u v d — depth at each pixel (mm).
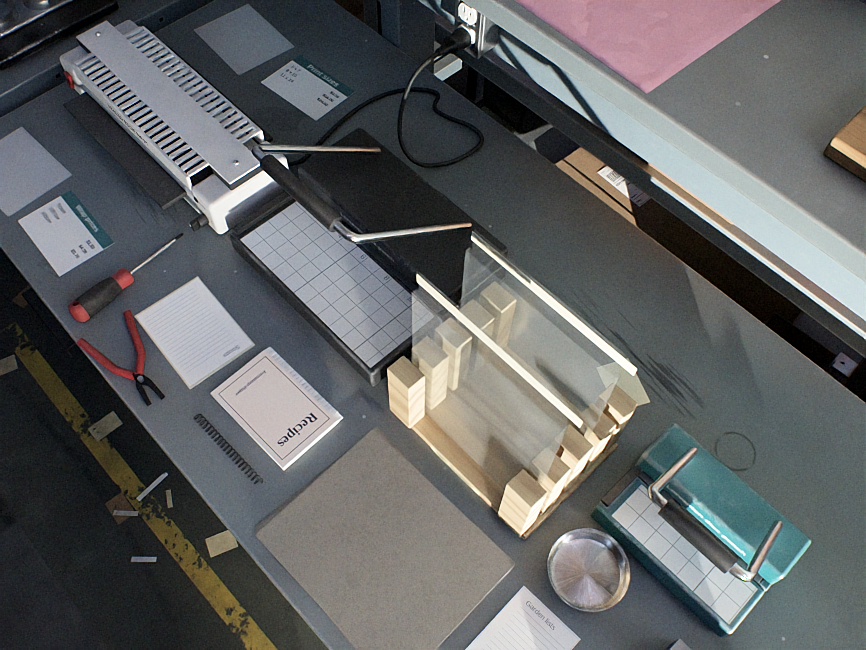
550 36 723
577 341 1137
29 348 2127
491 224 1240
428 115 1356
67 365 2104
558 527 999
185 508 1915
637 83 694
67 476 1948
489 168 1298
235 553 1863
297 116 1349
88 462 1968
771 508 926
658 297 1178
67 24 1424
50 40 1415
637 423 1074
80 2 1456
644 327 1151
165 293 1164
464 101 1375
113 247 1204
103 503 1916
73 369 2098
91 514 1901
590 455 971
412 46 1472
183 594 1812
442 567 967
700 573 928
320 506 1003
